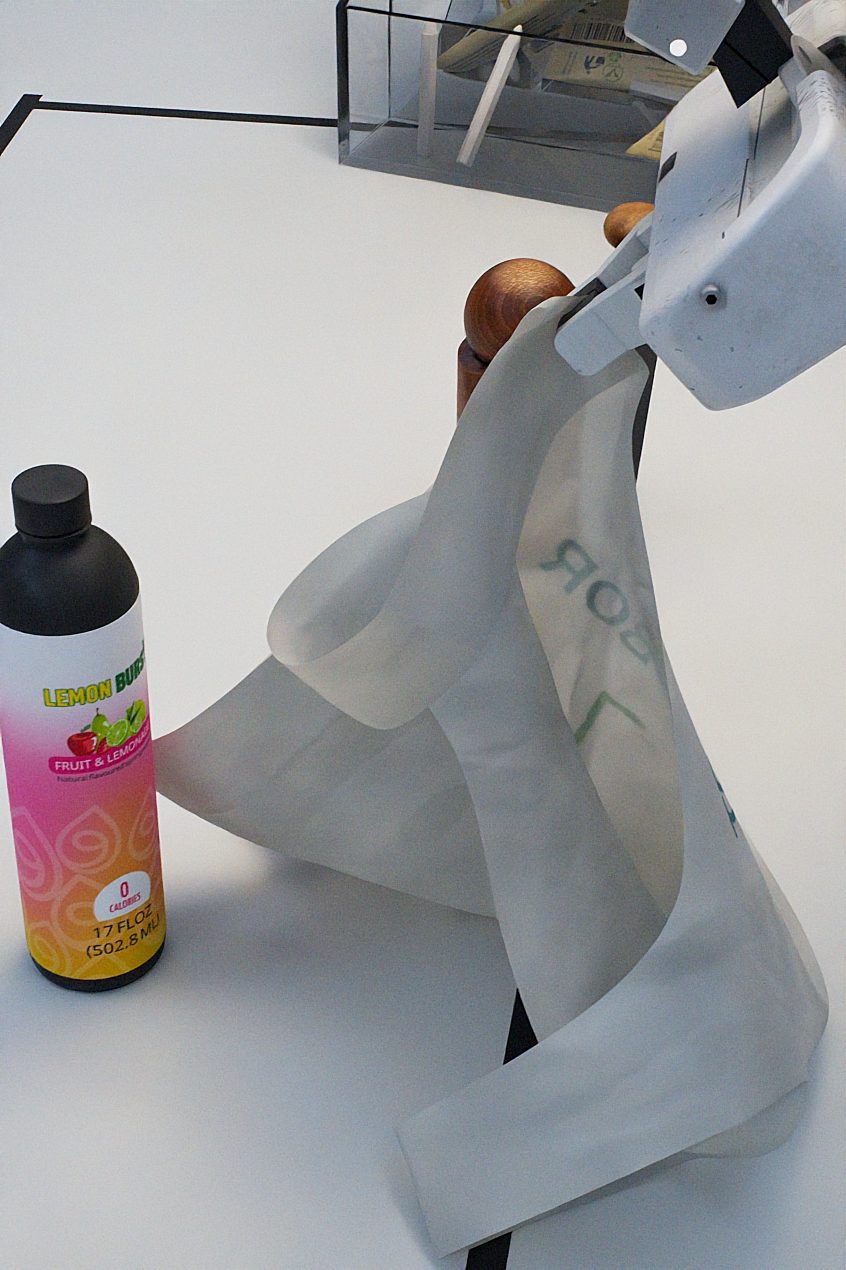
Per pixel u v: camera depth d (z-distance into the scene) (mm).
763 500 1163
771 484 1175
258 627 1073
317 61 1628
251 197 1448
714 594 1095
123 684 804
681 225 672
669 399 1245
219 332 1304
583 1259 777
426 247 1392
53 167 1483
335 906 918
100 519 1147
